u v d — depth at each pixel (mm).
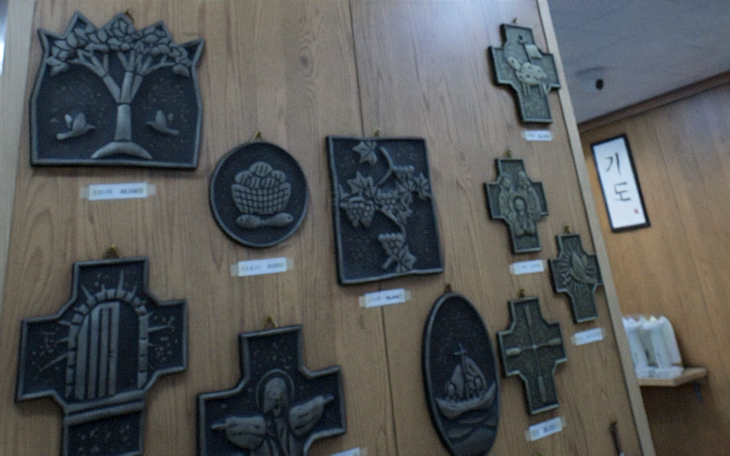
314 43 986
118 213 744
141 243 745
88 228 722
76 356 660
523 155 1132
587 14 2228
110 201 745
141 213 758
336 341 823
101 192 743
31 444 623
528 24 1281
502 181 1070
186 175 803
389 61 1052
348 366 819
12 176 699
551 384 966
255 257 809
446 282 945
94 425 648
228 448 702
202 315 750
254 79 906
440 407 852
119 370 677
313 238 861
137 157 772
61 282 688
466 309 935
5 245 671
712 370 3133
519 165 1108
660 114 3534
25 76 745
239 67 901
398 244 913
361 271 870
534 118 1172
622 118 3717
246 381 735
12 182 696
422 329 895
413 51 1088
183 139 810
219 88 873
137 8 854
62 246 702
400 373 852
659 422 3319
